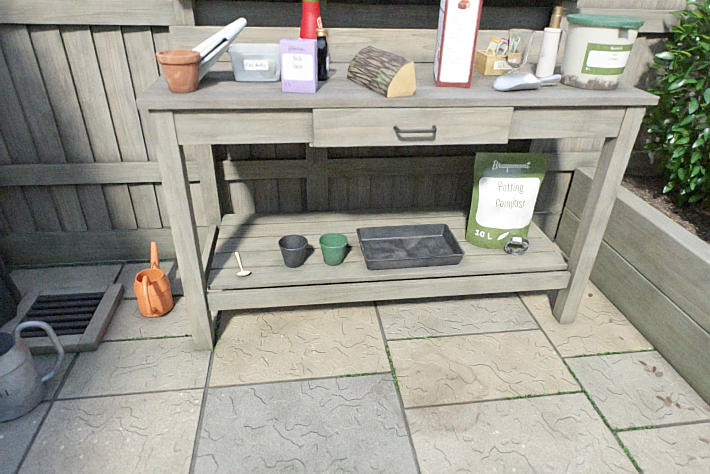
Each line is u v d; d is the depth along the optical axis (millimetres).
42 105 1729
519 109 1349
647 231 1716
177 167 1293
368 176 2050
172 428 1362
